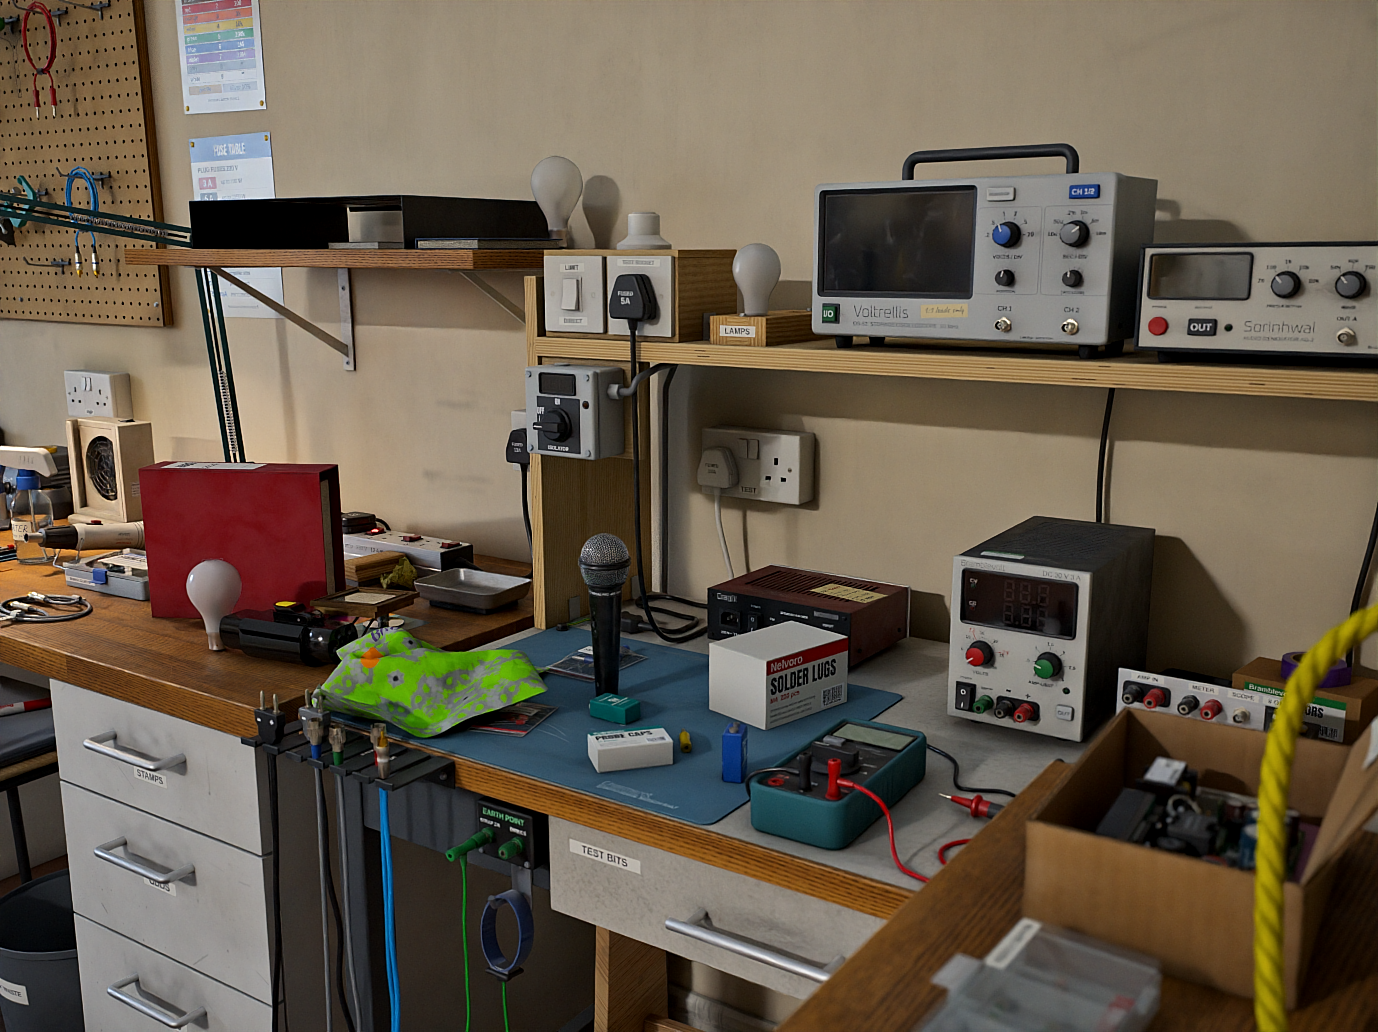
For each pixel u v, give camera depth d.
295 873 1.414
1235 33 1.287
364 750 1.220
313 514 1.599
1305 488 1.321
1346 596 1.318
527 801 1.149
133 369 2.419
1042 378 1.183
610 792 1.112
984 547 1.279
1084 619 1.181
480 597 1.637
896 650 1.510
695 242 1.679
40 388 2.605
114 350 2.442
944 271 1.236
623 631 1.580
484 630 1.594
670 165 1.681
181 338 2.322
